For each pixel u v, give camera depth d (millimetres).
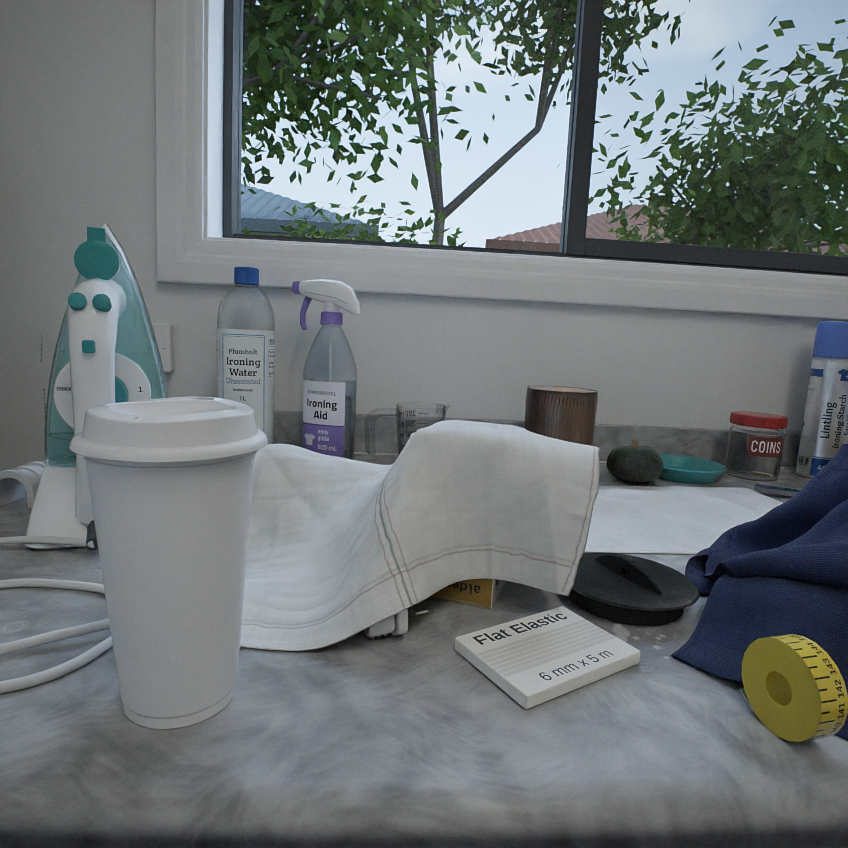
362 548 365
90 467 241
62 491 490
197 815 223
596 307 895
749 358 922
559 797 236
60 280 845
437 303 881
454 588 404
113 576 247
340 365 888
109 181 828
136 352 562
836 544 365
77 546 463
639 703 299
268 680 304
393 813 228
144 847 220
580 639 345
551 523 365
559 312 893
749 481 828
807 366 929
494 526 384
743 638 342
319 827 224
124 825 220
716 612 366
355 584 350
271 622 355
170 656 253
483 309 886
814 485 468
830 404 836
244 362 768
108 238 533
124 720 266
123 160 824
